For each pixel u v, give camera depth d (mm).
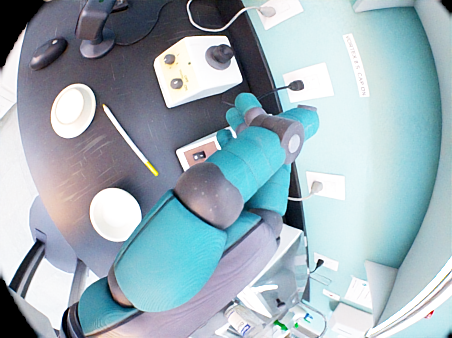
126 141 276
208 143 319
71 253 521
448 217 91
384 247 341
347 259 487
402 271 245
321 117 358
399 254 297
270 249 55
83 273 486
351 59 227
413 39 97
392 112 217
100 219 237
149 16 231
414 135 194
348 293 549
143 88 279
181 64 251
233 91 426
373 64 198
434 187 175
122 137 269
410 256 230
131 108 272
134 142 288
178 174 359
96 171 239
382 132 254
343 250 488
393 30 119
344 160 362
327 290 681
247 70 424
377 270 351
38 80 95
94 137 229
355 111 284
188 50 235
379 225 339
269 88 407
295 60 323
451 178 98
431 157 173
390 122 230
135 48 241
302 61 312
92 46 161
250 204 66
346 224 437
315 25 232
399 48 134
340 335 857
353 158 340
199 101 369
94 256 231
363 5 116
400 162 243
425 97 141
